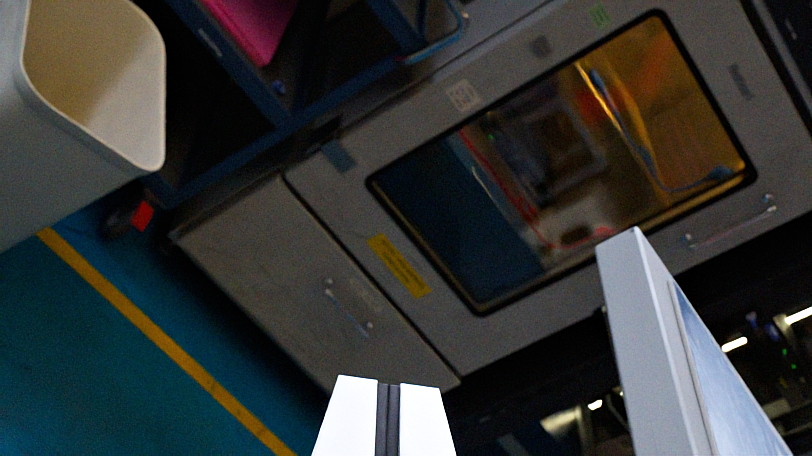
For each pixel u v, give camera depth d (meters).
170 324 2.276
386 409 0.160
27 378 1.835
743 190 2.101
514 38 1.919
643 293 0.394
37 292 1.961
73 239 2.126
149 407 2.084
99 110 1.812
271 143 2.066
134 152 1.679
